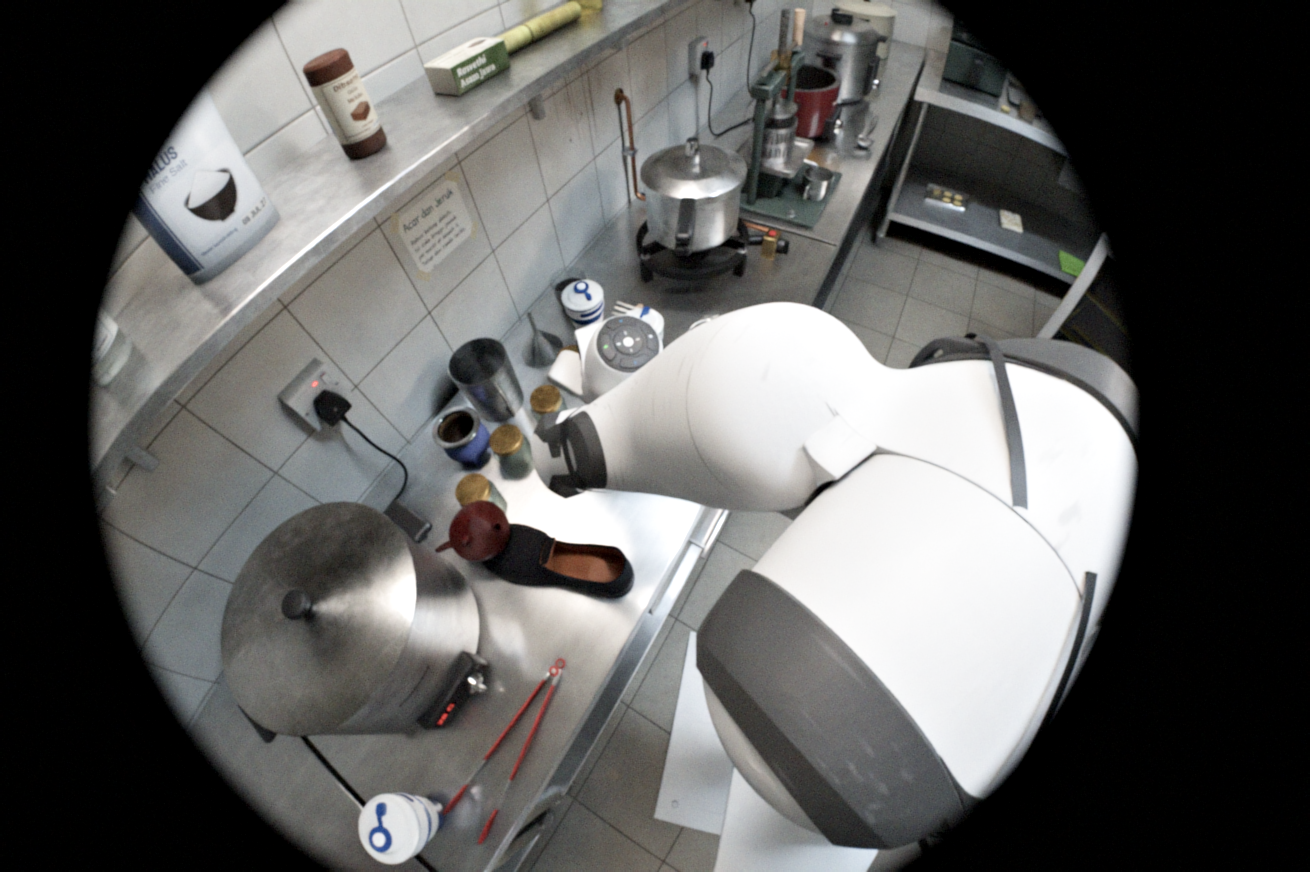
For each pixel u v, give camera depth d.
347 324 0.746
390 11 0.572
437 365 0.964
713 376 0.187
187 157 0.351
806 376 0.176
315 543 0.593
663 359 0.245
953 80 1.618
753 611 0.142
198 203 0.378
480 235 0.920
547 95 0.907
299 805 0.619
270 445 0.704
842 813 0.108
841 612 0.127
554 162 1.014
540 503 0.863
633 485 0.320
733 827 0.555
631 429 0.287
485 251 0.950
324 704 0.485
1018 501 0.122
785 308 0.193
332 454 0.819
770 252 1.122
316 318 0.693
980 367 0.165
